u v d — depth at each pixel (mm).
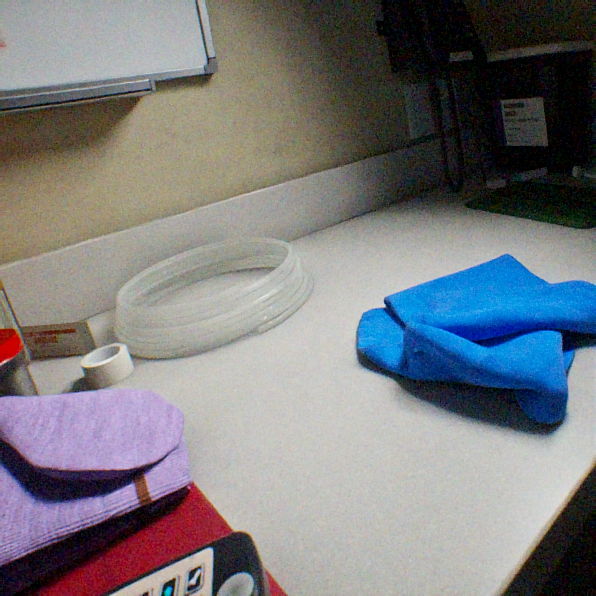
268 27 739
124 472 255
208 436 328
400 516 245
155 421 300
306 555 228
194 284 642
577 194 793
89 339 480
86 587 225
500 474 264
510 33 1157
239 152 725
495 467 270
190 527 250
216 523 251
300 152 802
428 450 292
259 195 733
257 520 252
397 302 473
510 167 1055
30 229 535
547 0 1058
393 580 210
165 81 635
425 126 1000
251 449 311
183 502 268
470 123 1111
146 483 261
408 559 219
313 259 679
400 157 937
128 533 251
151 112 626
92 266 570
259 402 363
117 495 250
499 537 224
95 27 554
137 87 546
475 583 203
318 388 374
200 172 683
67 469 243
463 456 282
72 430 273
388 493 262
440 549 222
